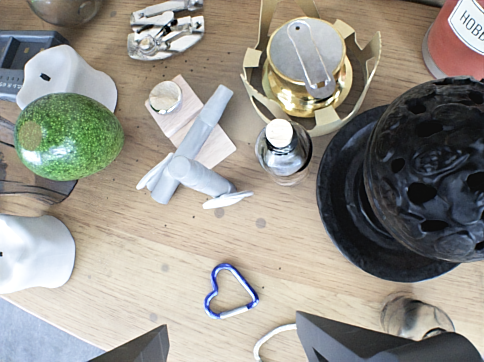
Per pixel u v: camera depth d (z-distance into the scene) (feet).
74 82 0.843
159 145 1.017
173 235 0.964
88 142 0.715
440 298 0.808
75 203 1.041
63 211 1.046
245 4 1.044
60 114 0.664
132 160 1.026
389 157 0.489
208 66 1.030
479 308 0.782
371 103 0.921
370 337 0.294
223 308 0.906
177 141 0.940
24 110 0.661
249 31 1.025
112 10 1.145
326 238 0.888
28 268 0.802
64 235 0.985
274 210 0.924
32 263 0.814
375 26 0.955
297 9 1.009
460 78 0.449
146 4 1.119
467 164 0.378
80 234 1.021
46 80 0.873
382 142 0.506
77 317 0.980
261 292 0.895
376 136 0.534
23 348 4.052
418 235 0.476
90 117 0.724
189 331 0.913
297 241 0.900
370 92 0.927
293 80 0.775
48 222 0.965
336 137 0.883
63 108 0.674
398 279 0.799
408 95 0.507
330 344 0.315
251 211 0.935
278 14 1.017
